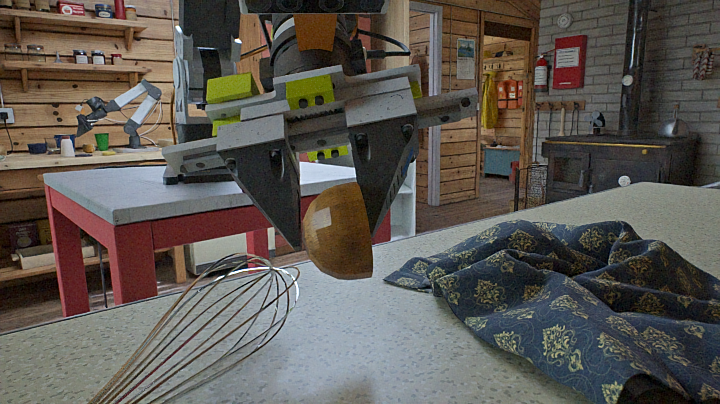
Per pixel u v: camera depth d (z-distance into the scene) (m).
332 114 0.301
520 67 6.863
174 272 2.872
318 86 0.284
